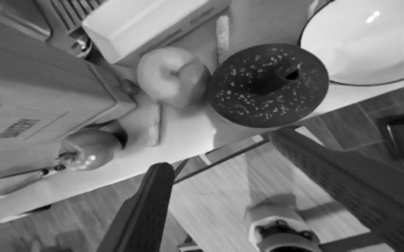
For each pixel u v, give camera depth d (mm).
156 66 92
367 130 890
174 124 175
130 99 175
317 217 312
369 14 97
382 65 101
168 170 78
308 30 103
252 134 155
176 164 1211
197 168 1171
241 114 85
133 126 189
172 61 96
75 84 111
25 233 1766
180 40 164
